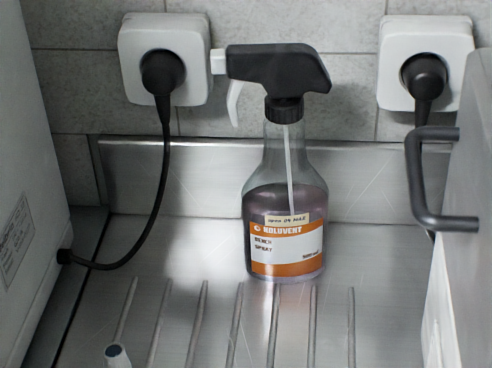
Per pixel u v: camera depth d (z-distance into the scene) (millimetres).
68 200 855
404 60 663
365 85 723
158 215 840
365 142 763
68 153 813
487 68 471
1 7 594
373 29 686
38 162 682
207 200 818
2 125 603
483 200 421
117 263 764
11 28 614
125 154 790
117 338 699
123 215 843
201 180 801
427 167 760
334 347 684
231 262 777
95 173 832
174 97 712
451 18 665
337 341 690
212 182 801
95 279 765
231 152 774
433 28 651
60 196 741
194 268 772
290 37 700
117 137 788
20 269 649
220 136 778
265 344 690
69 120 786
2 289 614
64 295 749
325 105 742
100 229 826
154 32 671
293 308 723
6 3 603
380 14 677
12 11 615
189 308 729
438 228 434
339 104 739
